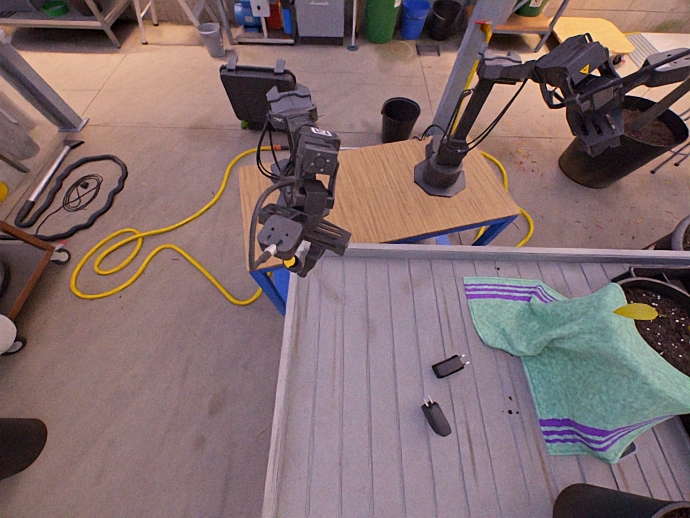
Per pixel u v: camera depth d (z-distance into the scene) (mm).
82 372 1297
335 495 525
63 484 1101
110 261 1574
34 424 1150
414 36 2795
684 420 585
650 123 1690
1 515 1055
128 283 1495
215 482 1112
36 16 2487
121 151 1995
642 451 566
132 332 1388
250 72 1632
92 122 2140
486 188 1036
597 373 528
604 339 486
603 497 458
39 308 1438
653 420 491
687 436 580
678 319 519
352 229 938
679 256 738
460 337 670
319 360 640
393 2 2464
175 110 2226
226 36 2799
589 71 392
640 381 451
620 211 1807
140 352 1343
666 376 453
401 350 654
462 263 767
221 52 2589
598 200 1849
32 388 1261
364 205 988
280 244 315
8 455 1016
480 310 699
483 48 1446
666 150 1543
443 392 612
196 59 2588
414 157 1108
